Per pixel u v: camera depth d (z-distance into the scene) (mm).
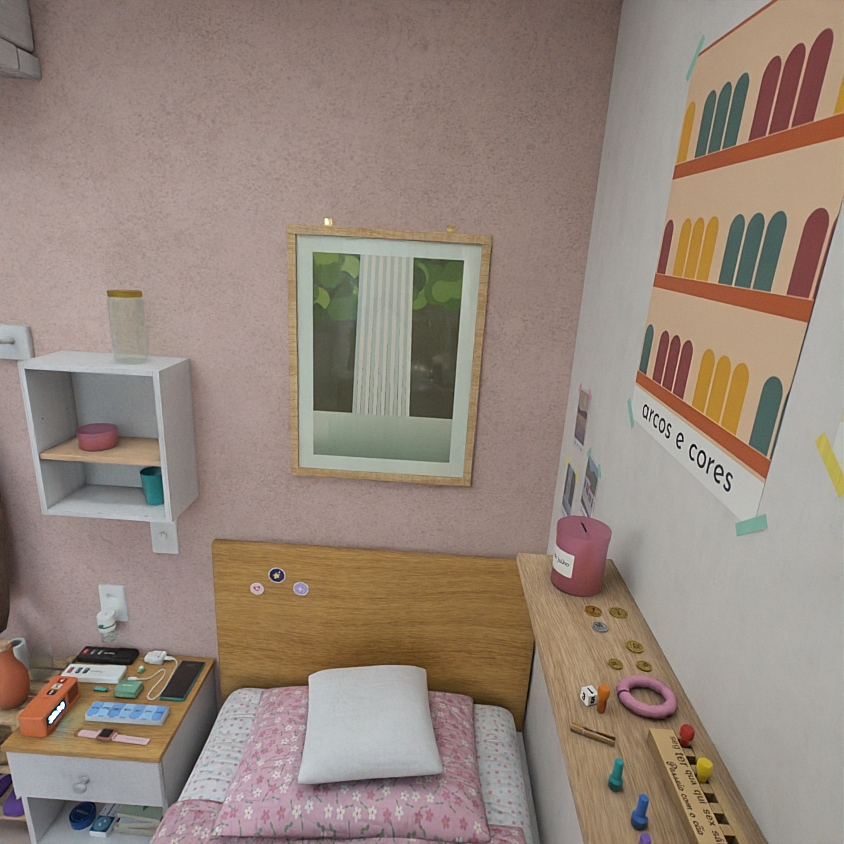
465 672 1700
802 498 529
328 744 1290
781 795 532
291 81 1274
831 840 466
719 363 698
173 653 1764
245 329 1448
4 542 1577
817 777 486
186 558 1659
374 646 1683
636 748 645
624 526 997
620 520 1019
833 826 464
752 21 670
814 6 555
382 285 1393
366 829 1258
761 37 648
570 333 1423
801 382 541
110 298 1436
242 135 1312
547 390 1470
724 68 731
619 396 1068
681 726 631
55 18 1253
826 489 498
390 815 1266
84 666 1668
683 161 842
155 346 1470
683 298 813
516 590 1608
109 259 1407
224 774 1424
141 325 1454
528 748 1695
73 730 1475
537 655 1651
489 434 1512
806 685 507
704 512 713
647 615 872
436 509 1584
